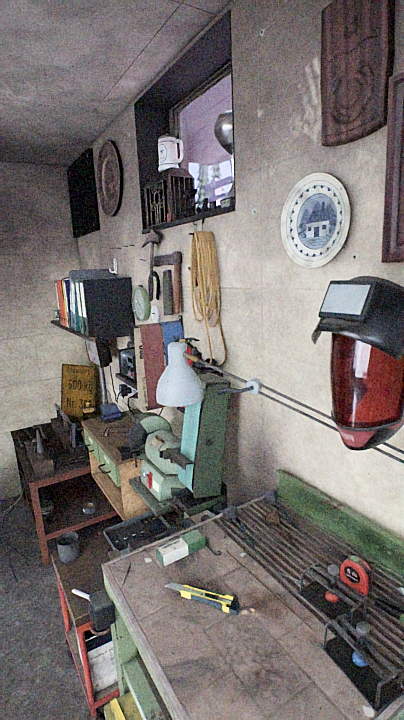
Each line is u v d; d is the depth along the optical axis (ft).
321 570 3.065
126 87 5.788
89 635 5.085
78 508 8.836
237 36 3.987
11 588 7.423
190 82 5.599
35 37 4.405
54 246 10.051
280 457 4.489
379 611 2.924
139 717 3.456
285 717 2.223
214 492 4.716
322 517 3.918
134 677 3.483
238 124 4.200
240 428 5.102
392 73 2.713
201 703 2.321
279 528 3.963
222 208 4.623
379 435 2.494
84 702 5.332
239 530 3.982
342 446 3.672
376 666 2.288
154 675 2.613
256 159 4.051
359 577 3.050
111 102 6.280
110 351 8.458
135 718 3.449
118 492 7.273
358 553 3.568
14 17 4.025
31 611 6.884
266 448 4.690
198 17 4.213
